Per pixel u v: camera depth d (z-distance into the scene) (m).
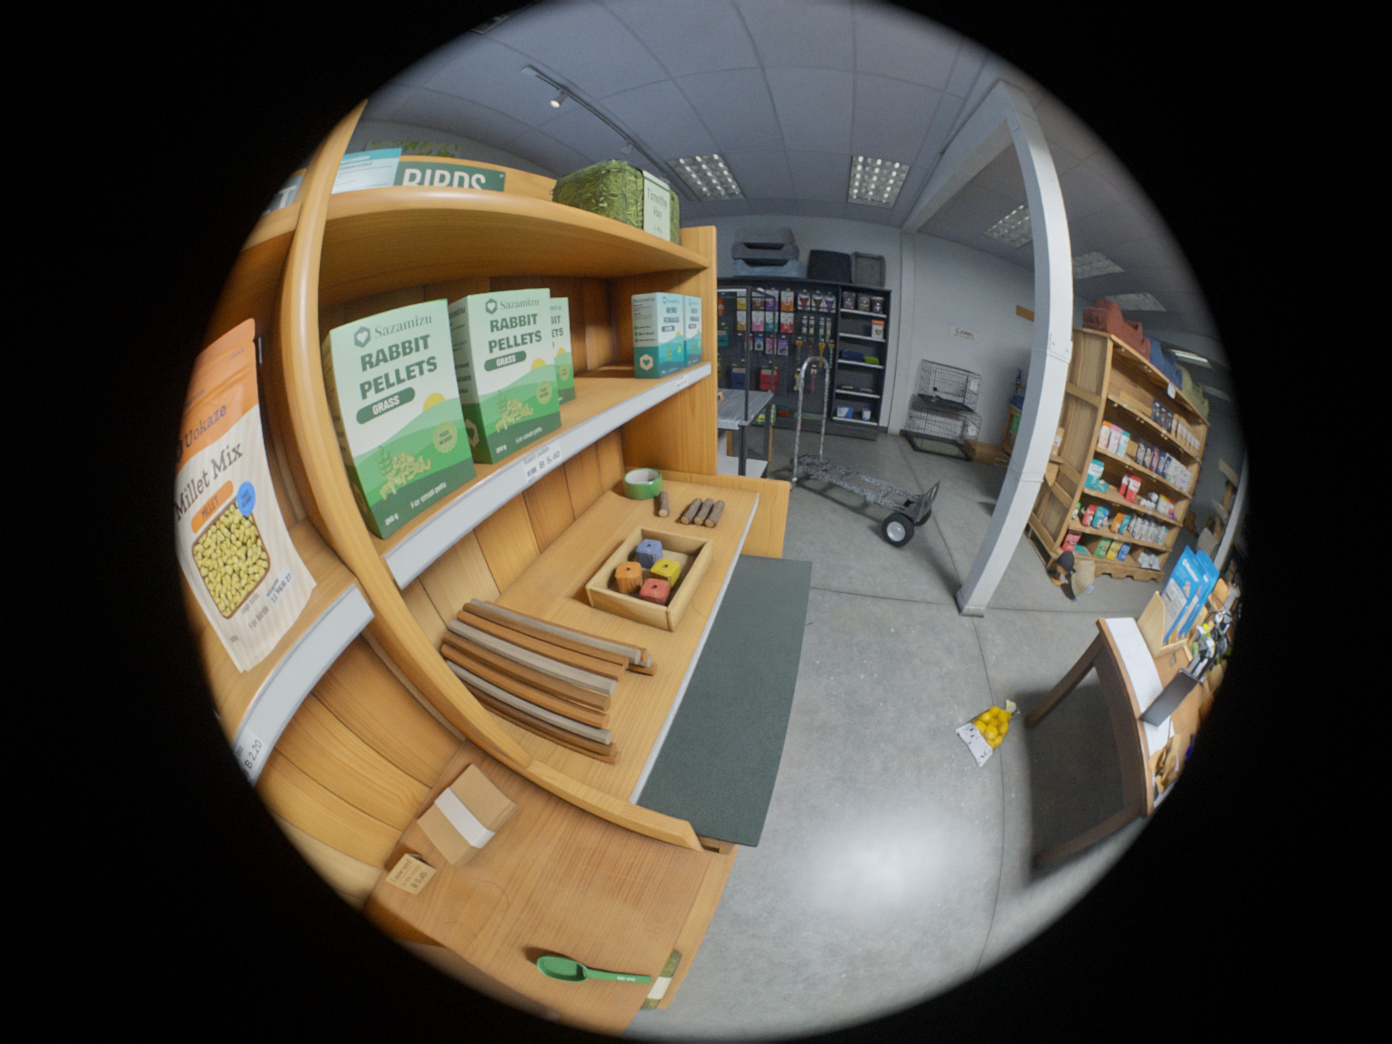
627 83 0.946
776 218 3.620
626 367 0.775
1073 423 1.710
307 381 0.082
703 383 0.852
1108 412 1.476
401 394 0.174
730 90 1.105
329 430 0.107
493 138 1.176
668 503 0.873
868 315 3.976
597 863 0.315
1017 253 2.391
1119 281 1.179
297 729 0.120
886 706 1.337
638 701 0.436
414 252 0.184
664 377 0.621
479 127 0.939
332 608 0.117
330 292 0.139
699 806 0.448
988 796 0.774
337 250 0.083
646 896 0.271
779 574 0.983
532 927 0.165
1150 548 1.535
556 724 0.338
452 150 0.963
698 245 0.672
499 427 0.284
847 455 3.931
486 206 0.165
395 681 0.340
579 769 0.335
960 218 2.286
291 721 0.115
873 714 1.313
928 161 1.477
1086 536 1.930
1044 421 1.114
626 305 0.794
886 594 1.994
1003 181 1.184
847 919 0.485
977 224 2.232
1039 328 0.977
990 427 4.105
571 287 0.641
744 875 0.731
